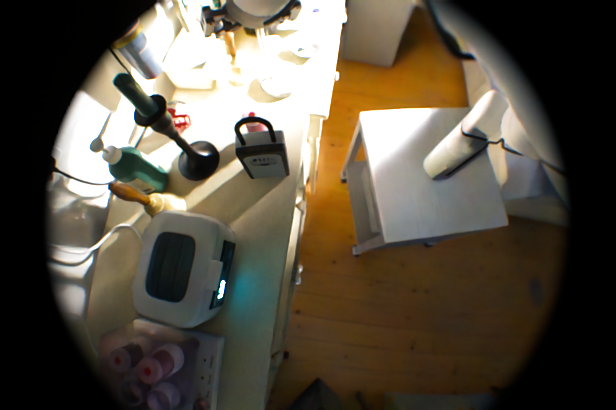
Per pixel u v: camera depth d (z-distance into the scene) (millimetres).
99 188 460
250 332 424
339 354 1180
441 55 1569
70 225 395
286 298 837
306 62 640
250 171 444
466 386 1127
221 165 491
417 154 761
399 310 1220
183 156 485
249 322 427
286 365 1171
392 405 974
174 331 389
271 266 448
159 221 357
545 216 1192
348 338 1195
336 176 1376
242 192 478
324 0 639
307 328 1208
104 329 423
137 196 363
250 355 415
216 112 518
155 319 329
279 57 645
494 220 713
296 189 480
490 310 1209
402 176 745
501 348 1162
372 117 790
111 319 427
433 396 1032
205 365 375
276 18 236
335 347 1187
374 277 1257
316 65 637
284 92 600
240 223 465
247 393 401
